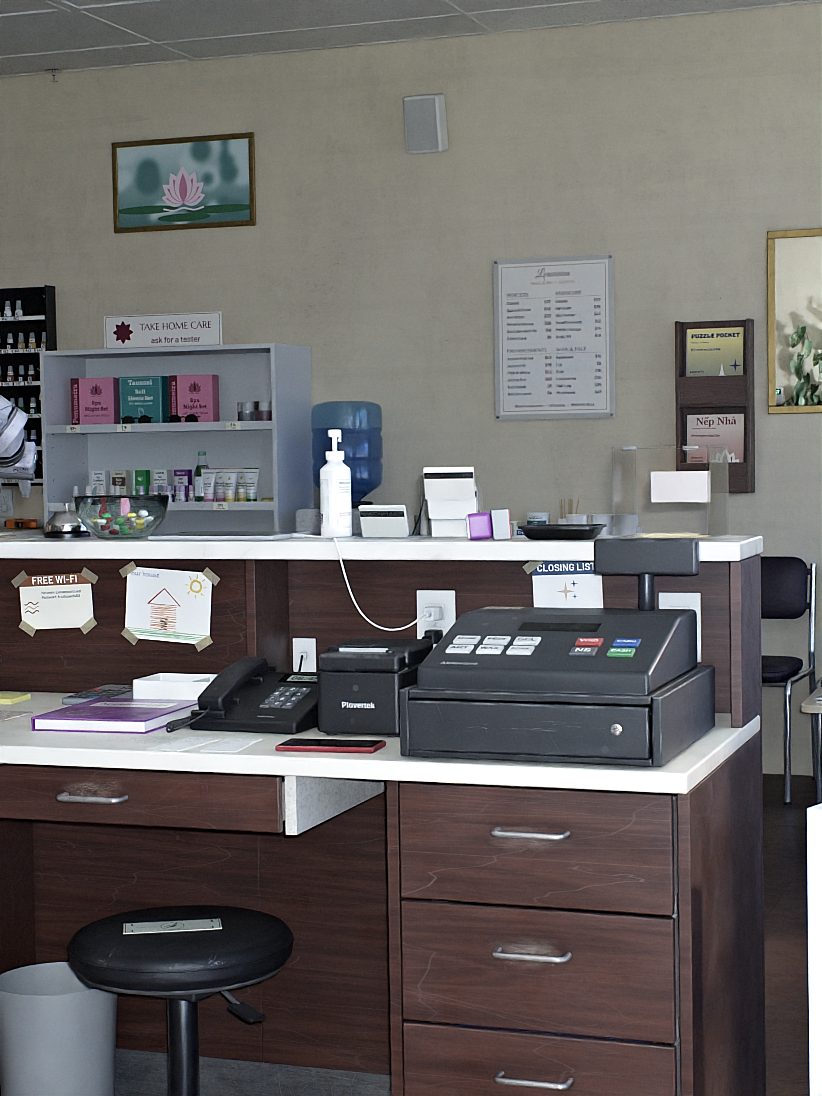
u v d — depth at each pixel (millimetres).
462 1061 2747
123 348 7439
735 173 6967
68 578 3590
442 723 2735
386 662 2969
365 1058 3440
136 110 7754
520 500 7300
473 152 7292
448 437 7383
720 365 6985
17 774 2967
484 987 2730
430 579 3352
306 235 7536
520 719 2696
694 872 2660
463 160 7307
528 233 7236
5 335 8002
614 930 2662
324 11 6841
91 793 2926
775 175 6920
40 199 7920
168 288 7748
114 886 3592
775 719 7020
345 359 7508
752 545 3102
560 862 2683
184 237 7712
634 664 2697
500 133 7253
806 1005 4155
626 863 2651
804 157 6883
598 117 7125
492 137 7264
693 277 7037
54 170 7892
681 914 2644
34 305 7949
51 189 7901
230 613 3484
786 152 6903
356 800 3060
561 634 2838
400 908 2784
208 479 7441
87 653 3586
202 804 2864
